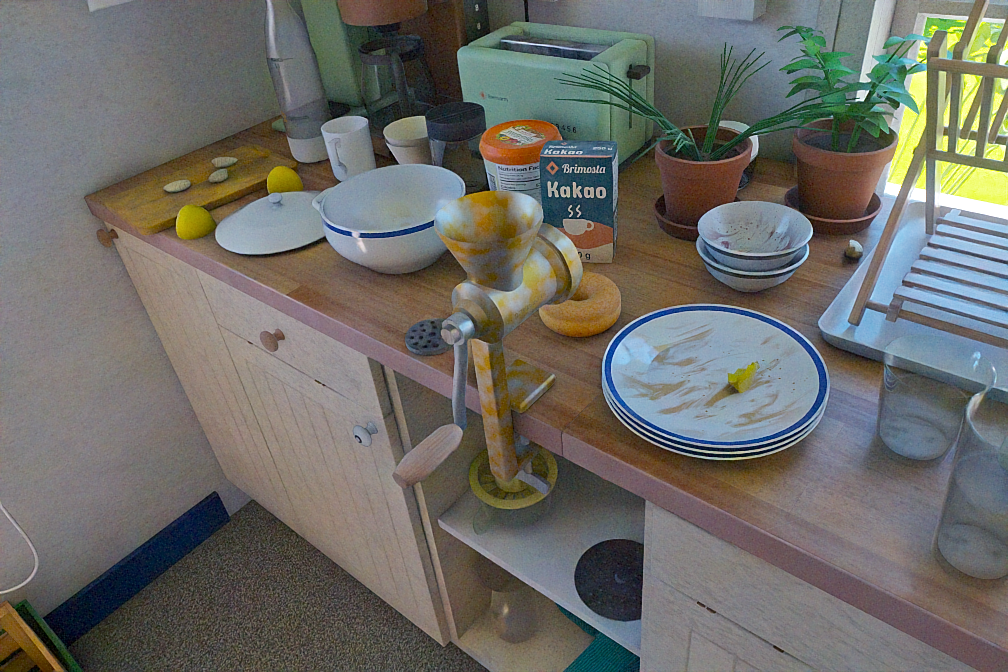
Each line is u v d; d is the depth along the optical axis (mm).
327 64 1407
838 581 563
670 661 816
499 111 1117
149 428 1498
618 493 1121
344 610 1513
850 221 909
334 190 981
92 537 1479
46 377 1304
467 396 775
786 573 615
